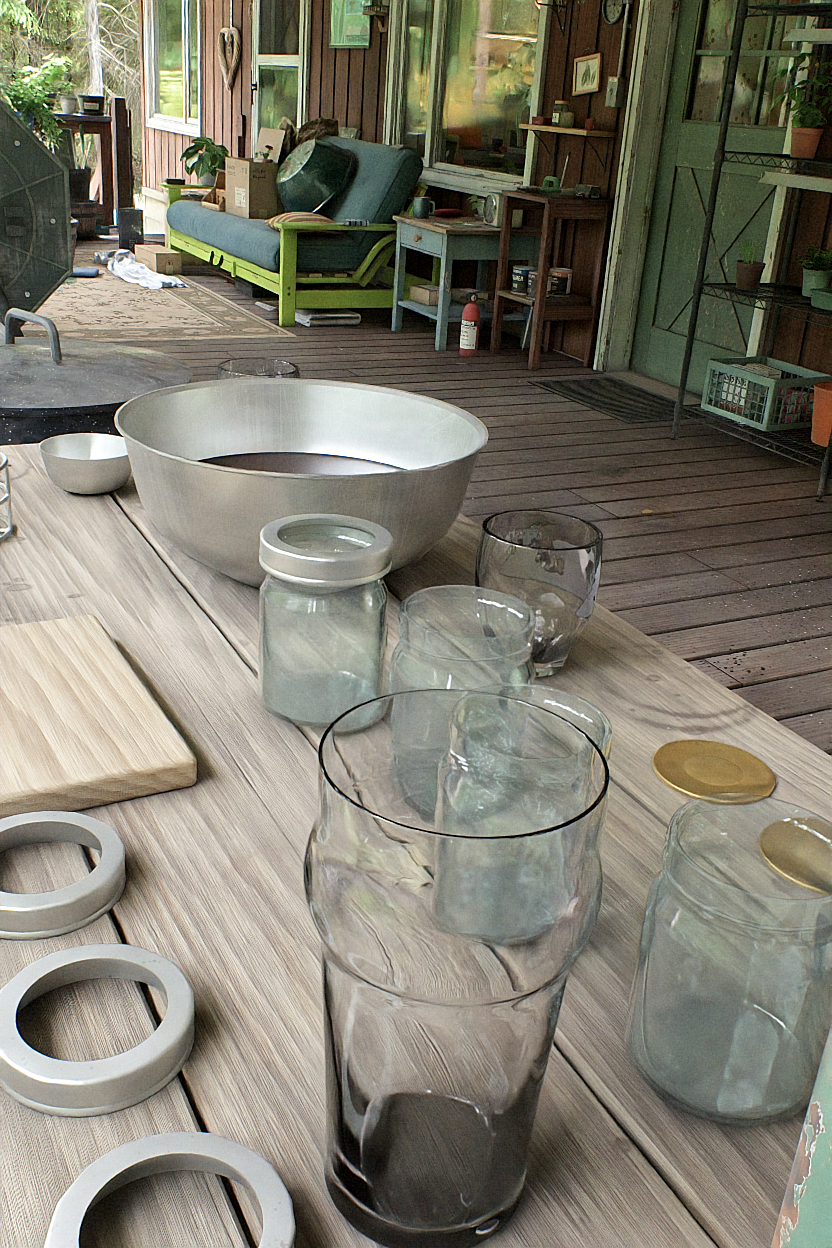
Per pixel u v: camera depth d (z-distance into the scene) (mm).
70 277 6896
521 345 5927
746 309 4841
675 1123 421
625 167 5170
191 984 469
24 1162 388
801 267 4385
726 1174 403
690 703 721
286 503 737
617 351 5490
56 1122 404
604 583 3084
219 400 931
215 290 6908
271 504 738
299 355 5415
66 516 948
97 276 7040
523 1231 377
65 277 2788
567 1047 454
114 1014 452
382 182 6063
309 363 5271
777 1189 398
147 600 808
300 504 737
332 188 6269
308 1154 399
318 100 7935
